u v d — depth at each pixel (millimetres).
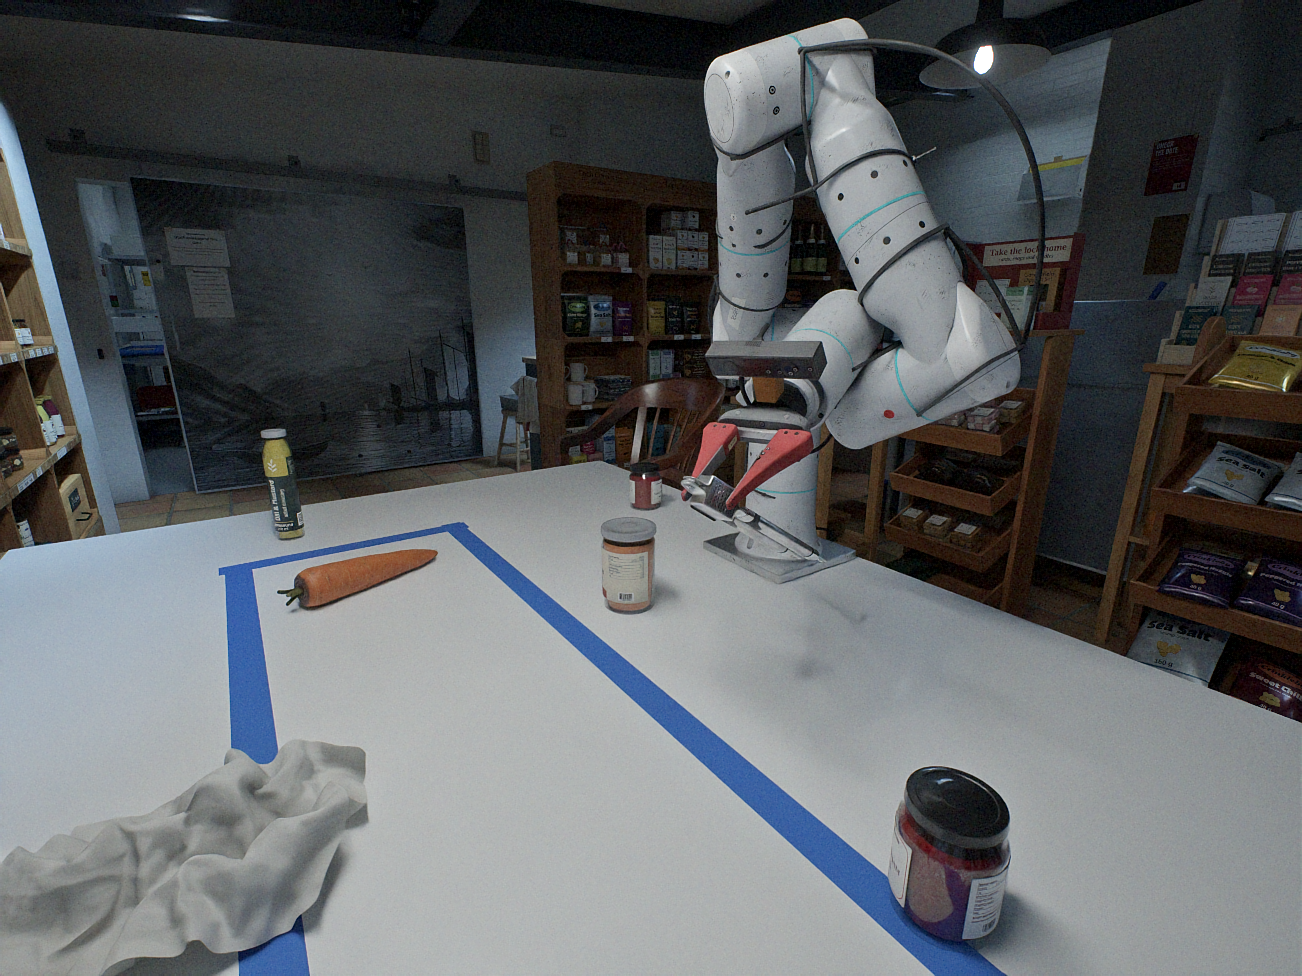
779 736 654
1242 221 1940
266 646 834
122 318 5490
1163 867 501
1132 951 435
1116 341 2309
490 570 1079
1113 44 3800
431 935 447
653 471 1383
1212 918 459
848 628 878
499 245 4864
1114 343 2315
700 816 551
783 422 633
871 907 466
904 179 666
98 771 608
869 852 514
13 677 766
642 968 424
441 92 4401
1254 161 3856
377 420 4590
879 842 524
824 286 4181
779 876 492
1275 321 1766
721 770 606
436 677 762
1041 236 586
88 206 5747
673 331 3517
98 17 2370
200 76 3688
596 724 674
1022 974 420
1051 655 808
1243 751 632
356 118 4159
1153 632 1802
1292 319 1738
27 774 605
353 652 819
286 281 4085
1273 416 1467
